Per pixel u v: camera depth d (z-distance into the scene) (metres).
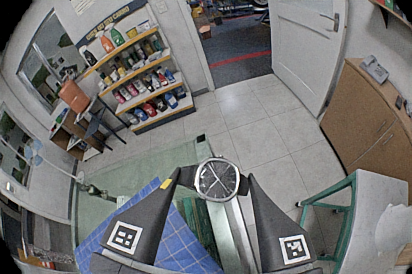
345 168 0.911
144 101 1.446
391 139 0.356
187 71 1.507
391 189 0.203
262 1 1.782
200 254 0.198
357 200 0.259
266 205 0.097
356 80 0.527
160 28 0.992
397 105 0.276
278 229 0.076
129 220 0.072
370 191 0.248
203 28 3.061
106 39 0.795
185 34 1.136
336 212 0.745
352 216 0.255
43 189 0.987
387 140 0.376
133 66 1.072
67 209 1.346
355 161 0.751
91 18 0.615
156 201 0.092
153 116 1.622
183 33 1.122
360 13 0.278
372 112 0.479
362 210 0.236
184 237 0.219
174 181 0.118
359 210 0.241
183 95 1.631
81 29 0.644
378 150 0.482
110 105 1.546
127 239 0.060
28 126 0.840
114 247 0.053
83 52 0.841
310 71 1.044
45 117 1.129
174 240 0.218
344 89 0.672
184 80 1.552
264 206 0.096
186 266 0.190
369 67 0.417
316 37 0.734
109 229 0.062
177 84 1.325
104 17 0.684
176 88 1.525
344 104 0.726
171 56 1.266
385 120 0.383
